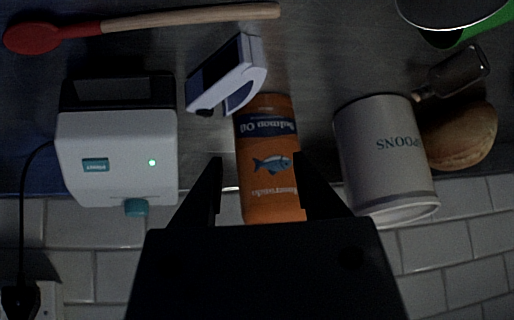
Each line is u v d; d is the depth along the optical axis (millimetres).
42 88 396
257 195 416
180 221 140
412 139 475
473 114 513
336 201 146
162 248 104
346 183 499
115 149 366
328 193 151
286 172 428
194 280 94
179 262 97
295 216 414
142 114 374
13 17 291
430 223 636
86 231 532
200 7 319
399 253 605
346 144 502
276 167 428
